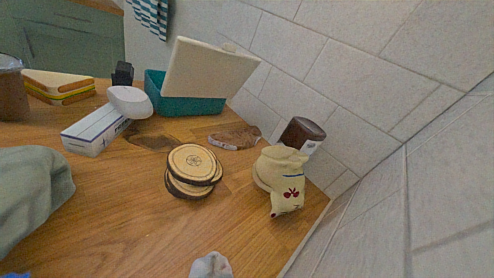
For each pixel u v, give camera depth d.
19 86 0.244
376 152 0.322
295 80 0.405
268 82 0.458
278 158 0.266
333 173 0.387
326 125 0.376
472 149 0.119
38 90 0.301
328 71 0.352
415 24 0.256
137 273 0.183
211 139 0.388
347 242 0.159
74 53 1.148
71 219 0.198
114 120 0.291
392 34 0.276
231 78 0.401
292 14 0.379
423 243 0.087
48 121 0.286
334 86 0.349
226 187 0.316
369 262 0.109
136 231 0.212
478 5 0.217
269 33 0.427
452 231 0.079
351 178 0.362
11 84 0.234
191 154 0.267
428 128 0.252
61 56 1.118
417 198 0.124
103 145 0.278
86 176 0.240
